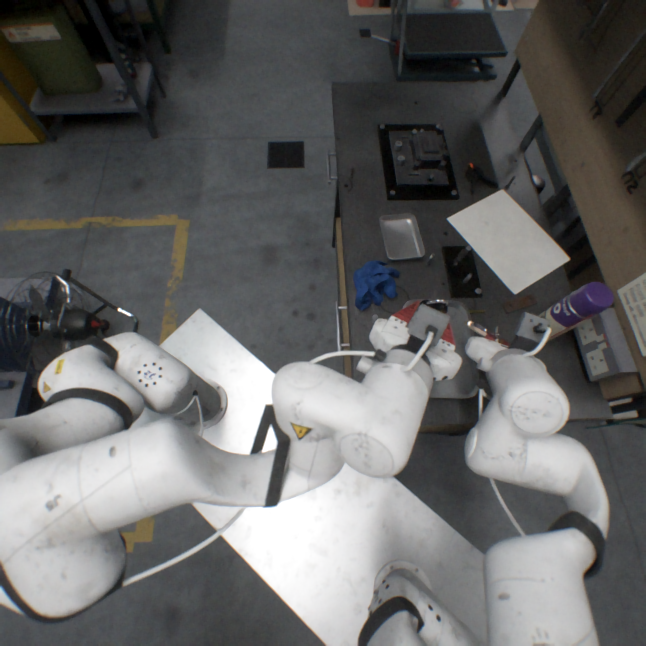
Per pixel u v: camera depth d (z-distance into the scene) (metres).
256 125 2.362
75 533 0.292
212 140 2.305
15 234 2.010
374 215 0.990
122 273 1.926
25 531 0.277
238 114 2.399
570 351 0.852
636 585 1.431
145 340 0.655
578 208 0.857
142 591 1.395
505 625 0.284
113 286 1.896
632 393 0.736
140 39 2.133
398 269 0.927
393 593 0.504
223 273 1.936
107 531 0.312
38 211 2.073
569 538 0.326
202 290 1.895
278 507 0.814
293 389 0.349
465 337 0.856
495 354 0.524
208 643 1.338
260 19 2.817
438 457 1.605
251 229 2.046
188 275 1.928
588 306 0.683
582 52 0.822
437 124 1.106
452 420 0.786
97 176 2.179
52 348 1.369
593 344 0.780
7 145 2.267
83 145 2.275
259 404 0.900
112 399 0.516
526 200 1.022
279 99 2.462
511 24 2.859
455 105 1.167
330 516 0.809
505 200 1.019
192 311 1.849
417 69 2.614
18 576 0.283
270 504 0.370
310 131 2.349
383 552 0.784
